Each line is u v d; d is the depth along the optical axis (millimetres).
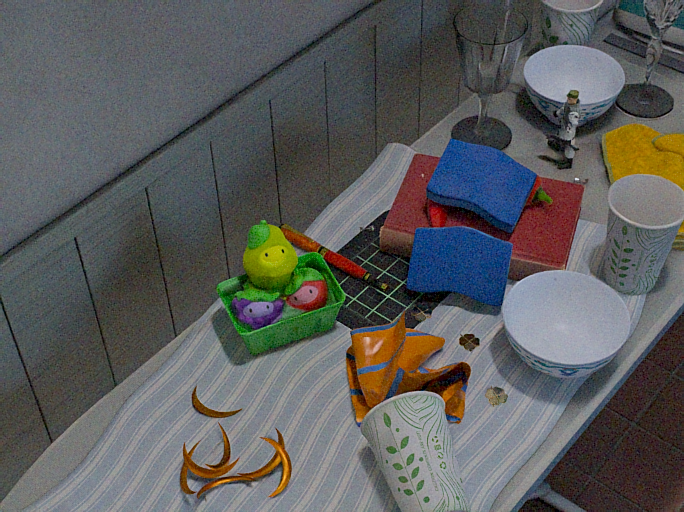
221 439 1032
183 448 1004
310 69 1277
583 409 1047
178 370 1091
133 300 1221
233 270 1352
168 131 1148
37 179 1033
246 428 1040
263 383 1078
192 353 1106
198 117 1176
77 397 1221
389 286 1163
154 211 1180
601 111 1304
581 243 1204
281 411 1053
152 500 987
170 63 1104
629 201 1134
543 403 1051
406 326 1122
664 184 1112
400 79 1458
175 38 1093
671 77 1445
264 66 1226
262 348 1095
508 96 1396
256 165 1289
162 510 979
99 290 1167
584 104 1281
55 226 1066
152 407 1058
